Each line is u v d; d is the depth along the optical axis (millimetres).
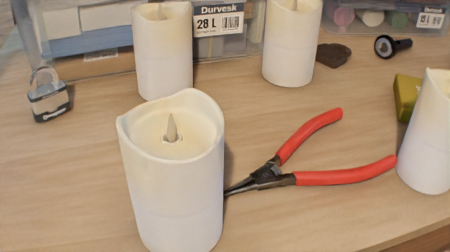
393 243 339
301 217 353
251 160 415
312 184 380
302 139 427
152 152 262
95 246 316
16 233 317
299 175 377
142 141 271
